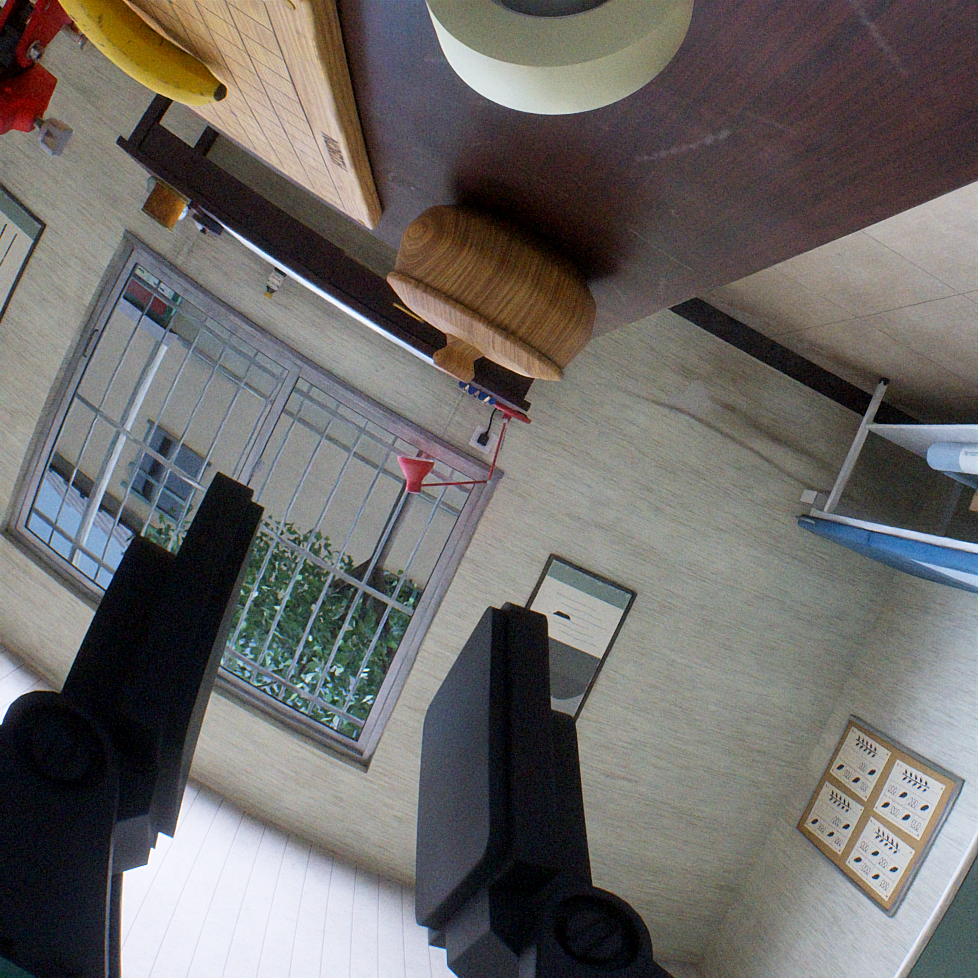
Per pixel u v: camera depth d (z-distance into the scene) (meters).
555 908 0.060
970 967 1.110
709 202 0.318
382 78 0.356
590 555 3.057
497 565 2.907
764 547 3.336
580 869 0.070
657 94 0.257
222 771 2.221
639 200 0.350
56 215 2.406
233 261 2.720
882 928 2.180
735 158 0.275
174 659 0.055
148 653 0.053
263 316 2.735
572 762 0.084
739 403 3.423
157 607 0.058
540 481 3.045
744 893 2.885
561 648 2.919
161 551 0.072
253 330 2.769
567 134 0.319
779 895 2.710
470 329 0.448
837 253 2.389
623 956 0.058
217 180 2.211
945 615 3.071
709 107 0.251
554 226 0.445
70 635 2.078
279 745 2.364
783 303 3.013
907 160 0.229
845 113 0.222
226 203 2.212
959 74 0.186
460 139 0.384
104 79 2.576
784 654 3.267
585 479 3.115
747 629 3.231
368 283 2.354
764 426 3.445
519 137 0.345
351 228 2.940
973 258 2.047
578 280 0.487
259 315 2.728
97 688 0.051
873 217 0.270
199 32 0.368
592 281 0.520
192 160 2.183
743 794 3.050
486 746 0.074
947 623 3.030
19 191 2.336
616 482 3.160
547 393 3.127
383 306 2.360
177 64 0.401
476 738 0.077
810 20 0.192
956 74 0.186
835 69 0.206
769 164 0.268
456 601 2.811
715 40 0.216
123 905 1.164
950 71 0.186
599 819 2.795
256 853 1.958
